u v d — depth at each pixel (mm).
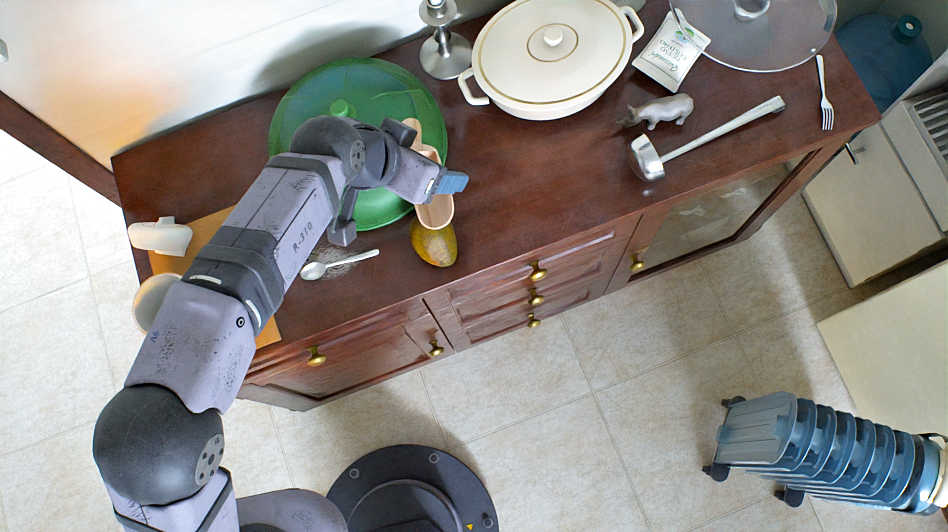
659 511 1884
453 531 1765
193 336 517
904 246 1671
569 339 2014
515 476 1926
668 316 2016
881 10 1966
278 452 1974
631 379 1976
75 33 994
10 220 2200
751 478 1892
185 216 1240
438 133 1192
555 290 1618
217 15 1077
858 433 1422
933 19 1785
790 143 1217
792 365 1962
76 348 2080
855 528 1843
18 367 2074
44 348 2085
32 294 2131
